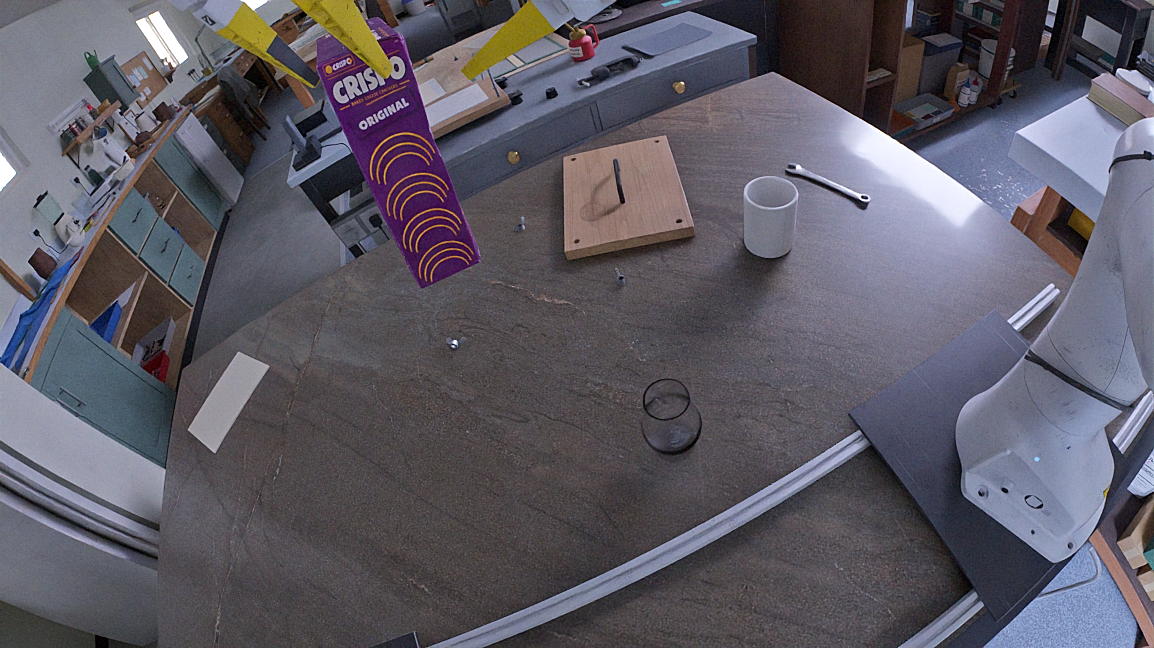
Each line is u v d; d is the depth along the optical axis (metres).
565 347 0.708
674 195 0.811
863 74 1.420
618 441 0.602
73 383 1.340
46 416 0.791
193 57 4.301
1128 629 0.633
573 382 0.669
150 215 2.196
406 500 0.626
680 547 0.490
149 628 1.227
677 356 0.651
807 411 0.558
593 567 0.519
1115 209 0.215
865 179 0.756
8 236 1.494
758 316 0.654
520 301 0.785
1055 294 0.512
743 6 1.404
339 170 1.420
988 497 0.403
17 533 0.677
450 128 1.124
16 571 0.736
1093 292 0.256
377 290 0.907
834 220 0.719
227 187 3.237
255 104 4.213
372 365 0.791
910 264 0.634
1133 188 0.188
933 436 0.468
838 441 0.525
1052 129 0.604
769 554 0.477
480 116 1.133
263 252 2.700
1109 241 0.230
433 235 0.388
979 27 1.953
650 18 1.326
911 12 2.650
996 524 0.392
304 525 0.640
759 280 0.689
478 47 1.572
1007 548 0.374
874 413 0.505
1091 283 0.256
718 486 0.536
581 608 0.494
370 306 0.884
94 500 0.877
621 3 1.404
